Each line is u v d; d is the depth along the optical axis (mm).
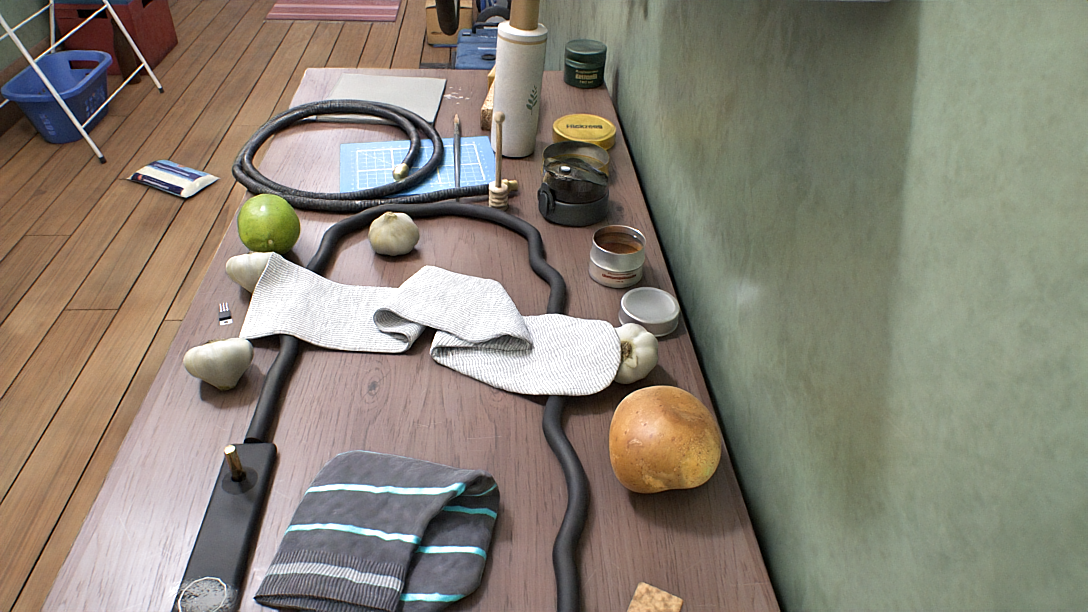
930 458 327
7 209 2319
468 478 473
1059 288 253
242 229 691
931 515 327
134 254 2155
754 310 541
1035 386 264
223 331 635
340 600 436
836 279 414
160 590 449
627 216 804
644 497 515
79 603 441
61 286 2028
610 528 494
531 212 804
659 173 835
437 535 472
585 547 482
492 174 860
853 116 393
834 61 414
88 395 1716
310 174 852
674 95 766
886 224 362
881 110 366
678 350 636
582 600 453
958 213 307
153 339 1879
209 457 529
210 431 548
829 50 420
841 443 410
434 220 785
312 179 844
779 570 498
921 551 334
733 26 583
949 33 312
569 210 774
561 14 1894
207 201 2397
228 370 563
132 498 500
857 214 390
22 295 1992
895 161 353
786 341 484
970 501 300
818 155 435
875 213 372
